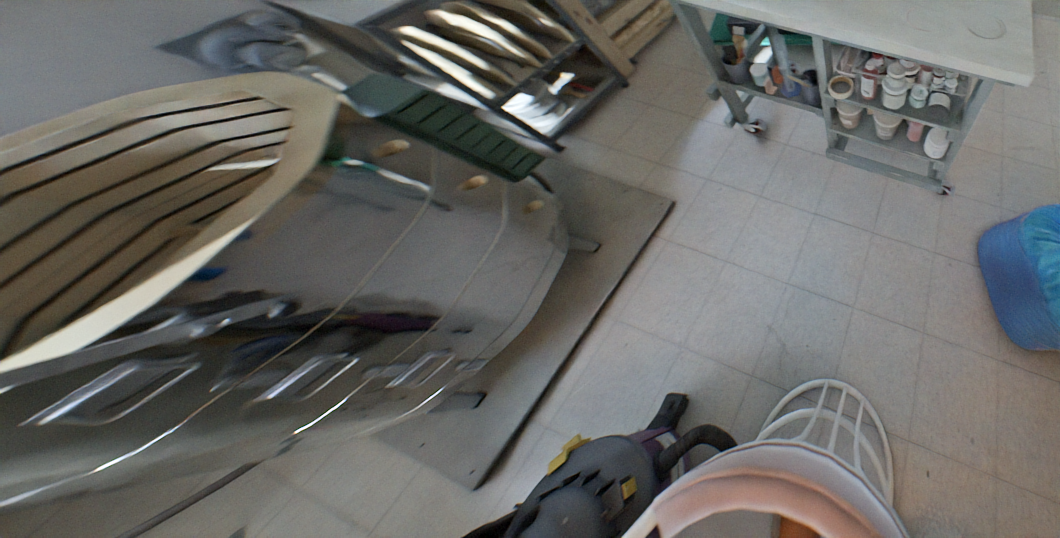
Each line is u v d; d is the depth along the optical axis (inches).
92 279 28.13
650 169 65.16
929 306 52.46
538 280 42.44
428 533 36.54
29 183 25.74
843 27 32.75
